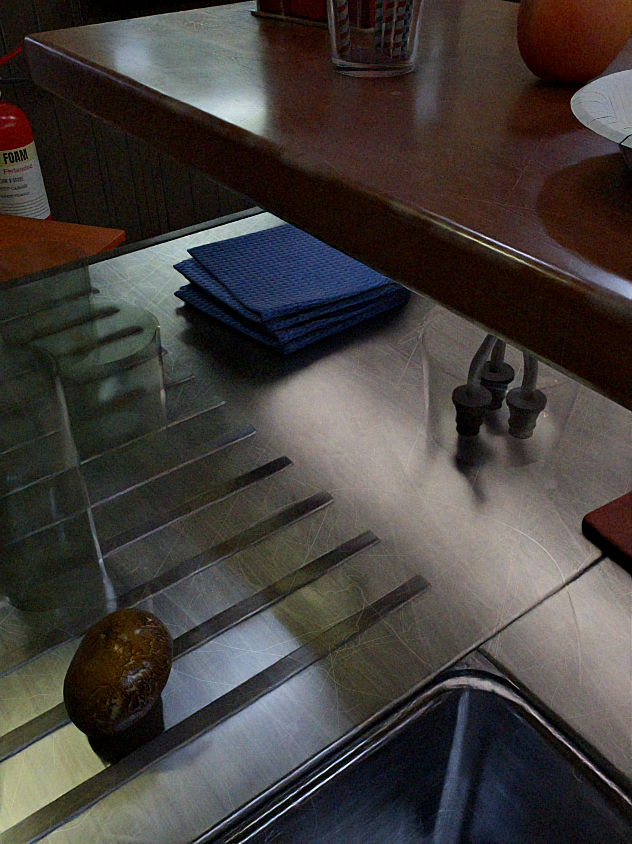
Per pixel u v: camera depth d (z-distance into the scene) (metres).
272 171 0.457
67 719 0.383
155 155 2.433
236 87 0.552
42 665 0.411
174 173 2.501
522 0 0.525
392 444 0.550
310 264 0.704
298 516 0.492
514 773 0.405
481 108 0.500
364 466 0.532
